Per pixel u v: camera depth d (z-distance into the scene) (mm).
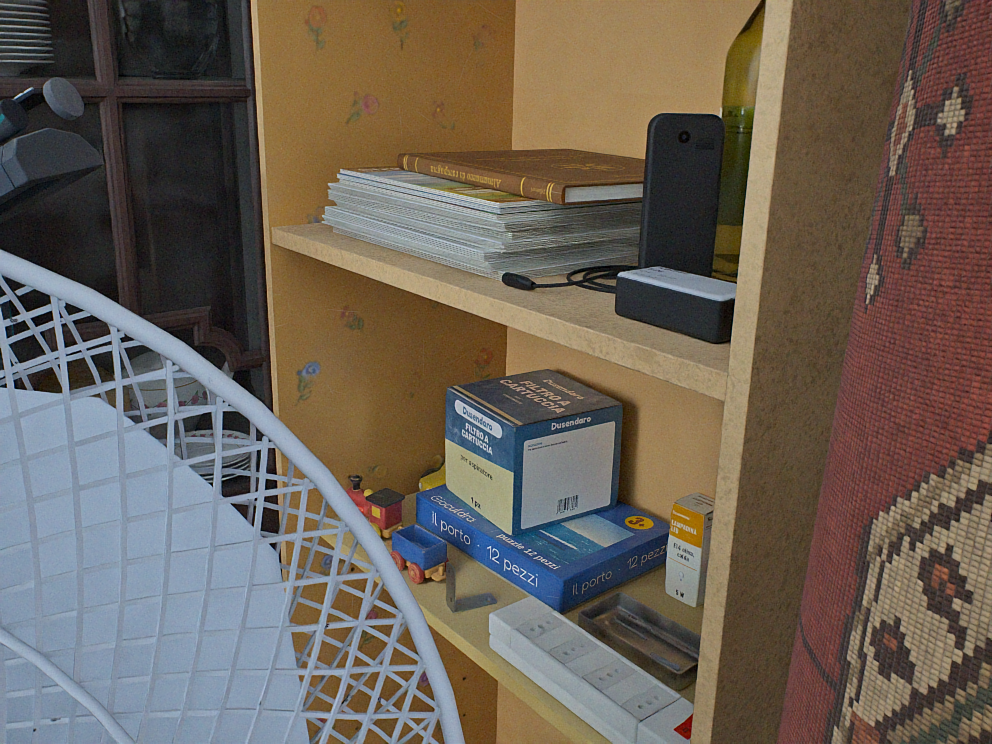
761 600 597
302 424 1081
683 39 932
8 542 293
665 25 947
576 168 848
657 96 971
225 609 300
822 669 275
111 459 292
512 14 1119
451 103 1097
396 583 305
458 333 1191
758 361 528
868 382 266
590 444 1030
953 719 224
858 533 262
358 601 1200
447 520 1063
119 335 276
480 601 963
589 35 1032
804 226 522
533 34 1103
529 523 1014
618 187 757
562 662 808
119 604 253
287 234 966
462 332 1195
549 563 955
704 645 592
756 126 495
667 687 777
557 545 992
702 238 707
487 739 1428
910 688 236
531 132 1135
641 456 1081
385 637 332
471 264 777
